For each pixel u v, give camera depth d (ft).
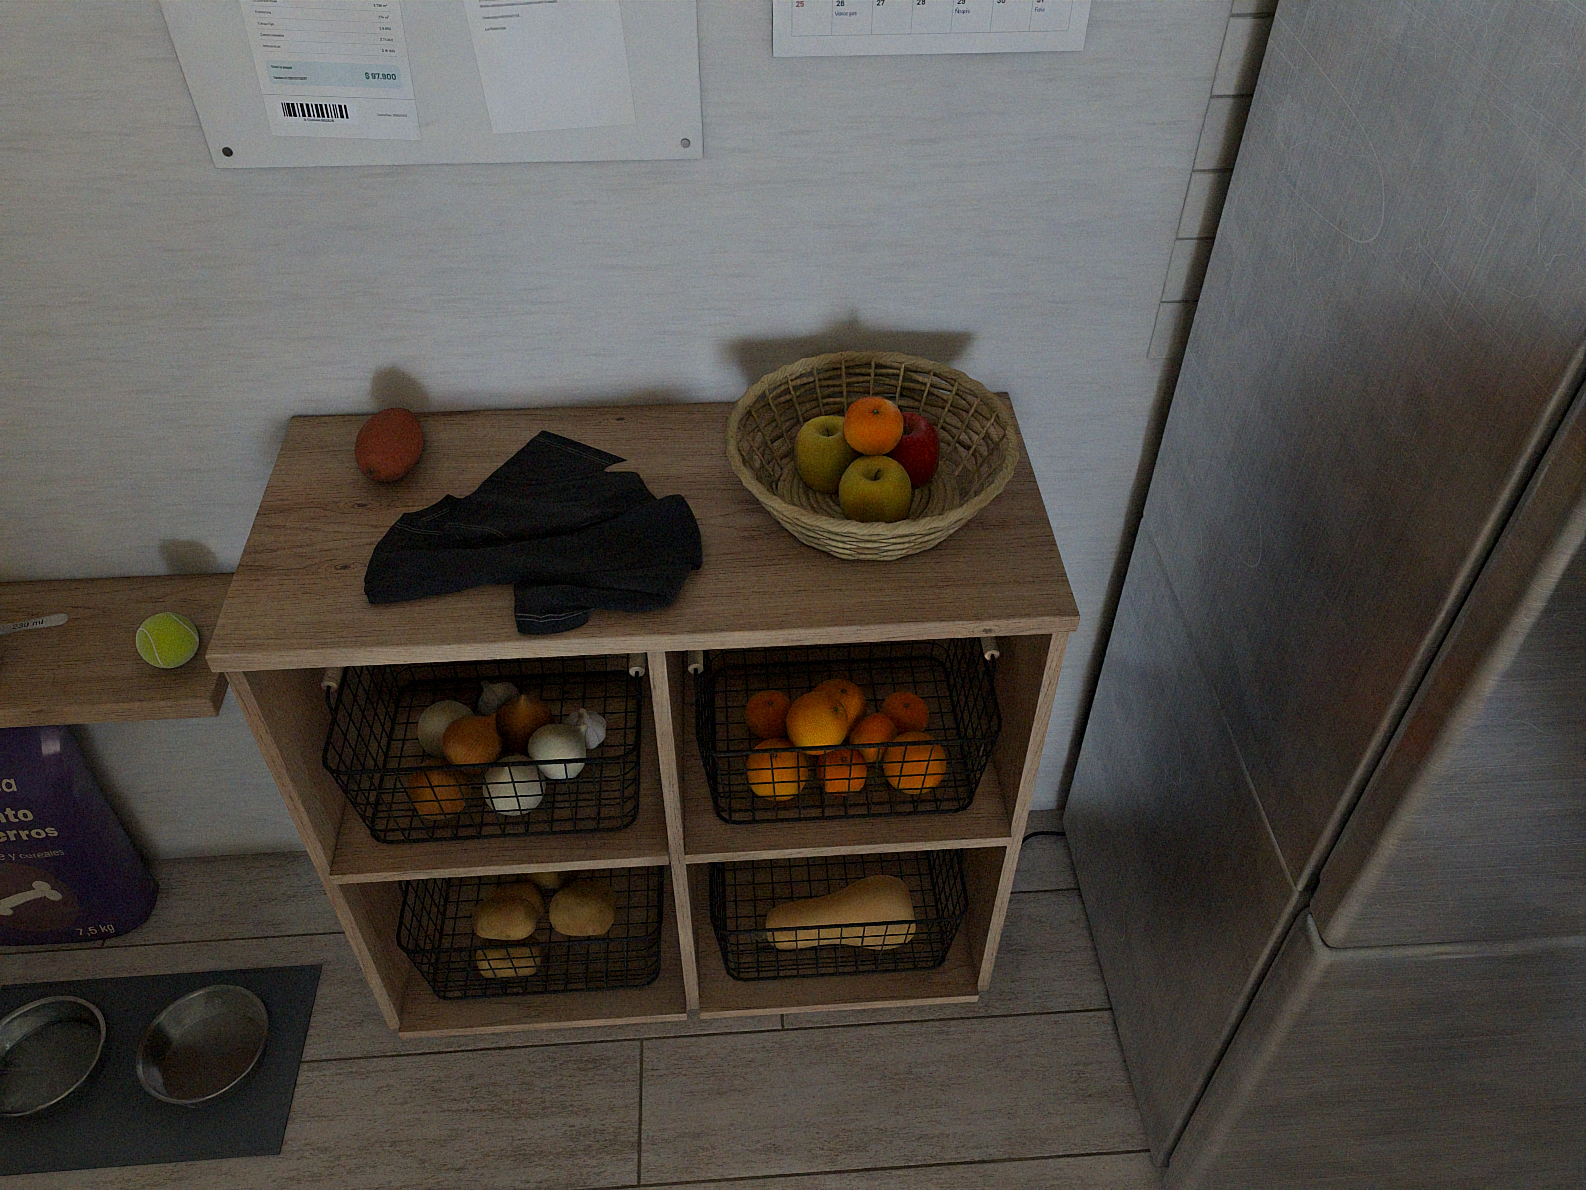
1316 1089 4.447
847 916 5.781
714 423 4.768
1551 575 2.683
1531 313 2.676
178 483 4.965
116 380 4.620
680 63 3.941
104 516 5.054
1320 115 3.555
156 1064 5.807
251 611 4.031
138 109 3.948
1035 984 6.200
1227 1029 4.562
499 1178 5.521
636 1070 5.871
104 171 4.077
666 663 4.184
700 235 4.379
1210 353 4.413
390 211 4.238
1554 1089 4.586
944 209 4.377
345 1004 6.094
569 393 4.799
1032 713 4.524
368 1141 5.631
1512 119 2.715
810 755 5.228
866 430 4.153
